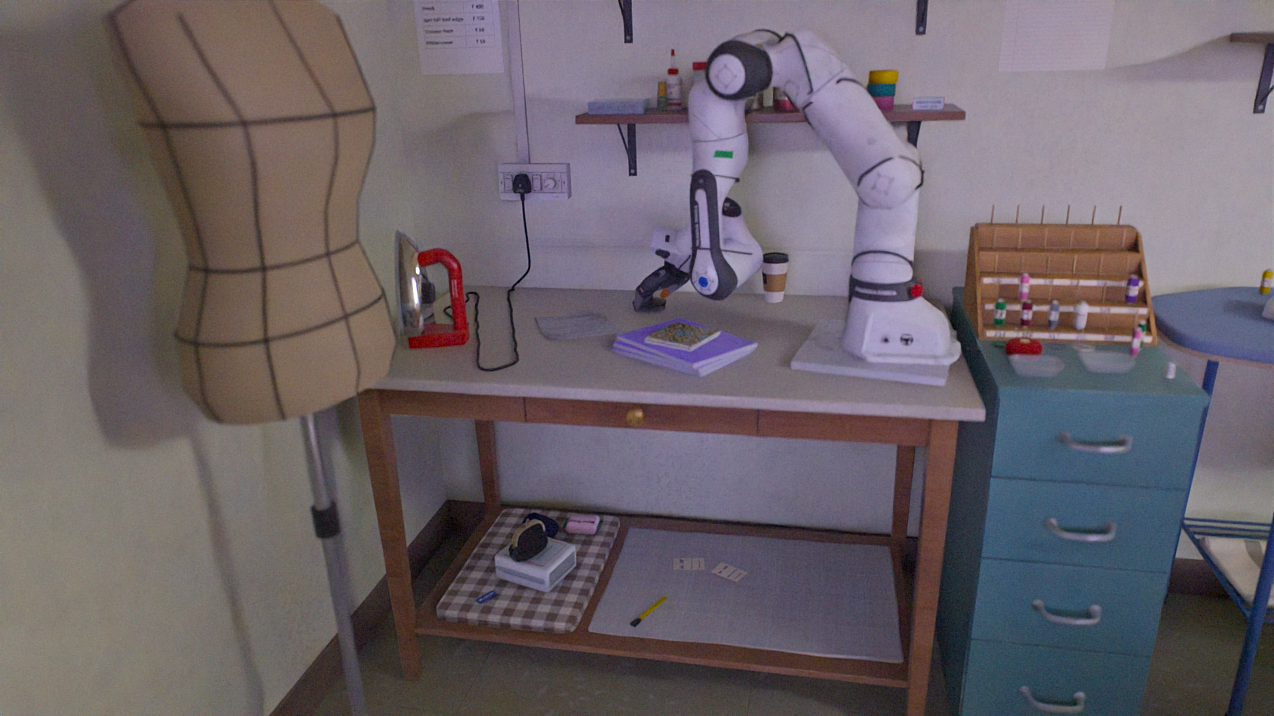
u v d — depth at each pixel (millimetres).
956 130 1922
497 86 2089
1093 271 1723
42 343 1195
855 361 1625
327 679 1923
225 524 1584
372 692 1932
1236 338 1585
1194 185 1866
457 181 2192
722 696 1889
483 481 2379
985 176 1943
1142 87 1822
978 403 1468
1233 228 1880
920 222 2004
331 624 1952
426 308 1812
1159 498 1471
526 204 2177
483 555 2148
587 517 2246
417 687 1942
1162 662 1950
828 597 1985
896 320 1611
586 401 1639
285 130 1085
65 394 1235
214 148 1056
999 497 1527
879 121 1523
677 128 2040
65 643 1253
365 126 1213
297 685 1814
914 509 2254
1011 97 1877
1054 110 1870
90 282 1269
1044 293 1711
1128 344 1624
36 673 1208
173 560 1459
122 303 1329
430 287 1795
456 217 2226
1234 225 1877
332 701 1909
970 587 1656
